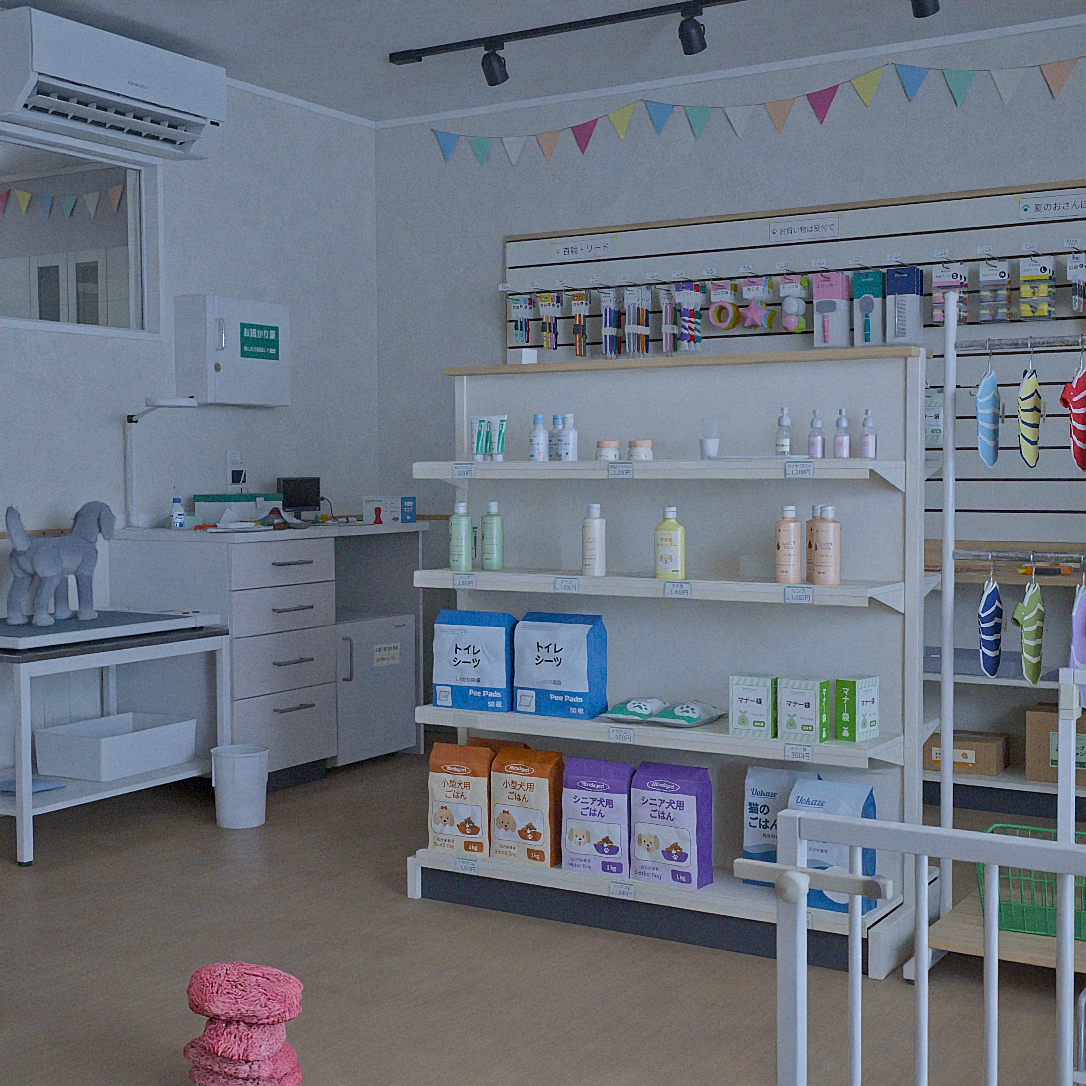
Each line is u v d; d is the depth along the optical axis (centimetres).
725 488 356.9
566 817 358.5
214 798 496.8
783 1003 123.1
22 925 360.9
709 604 360.4
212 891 388.2
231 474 555.2
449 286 606.9
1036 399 322.1
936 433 494.3
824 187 525.5
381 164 621.2
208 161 543.1
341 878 399.5
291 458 583.6
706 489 359.4
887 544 337.6
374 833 448.1
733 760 359.0
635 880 351.0
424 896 380.7
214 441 548.4
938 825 455.1
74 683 496.7
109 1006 306.3
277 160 573.4
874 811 327.9
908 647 335.4
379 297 624.8
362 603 581.0
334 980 320.6
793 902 117.2
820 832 120.8
